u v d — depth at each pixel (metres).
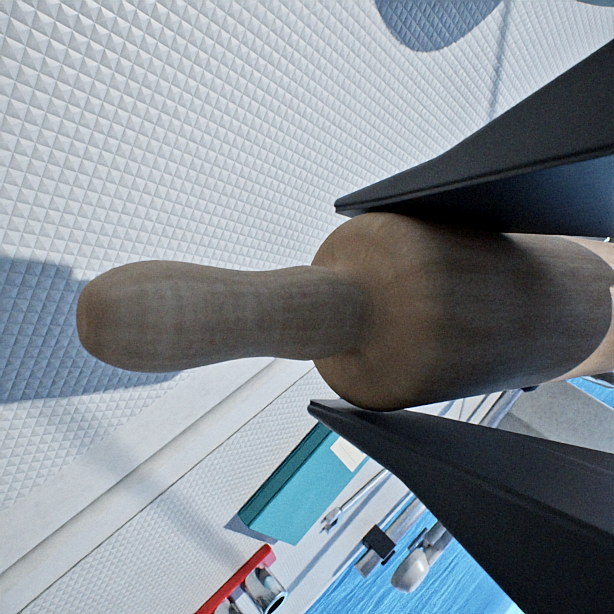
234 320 0.075
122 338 0.067
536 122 0.074
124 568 0.283
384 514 0.637
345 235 0.101
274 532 0.372
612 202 0.084
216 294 0.074
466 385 0.098
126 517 0.262
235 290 0.077
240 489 0.331
